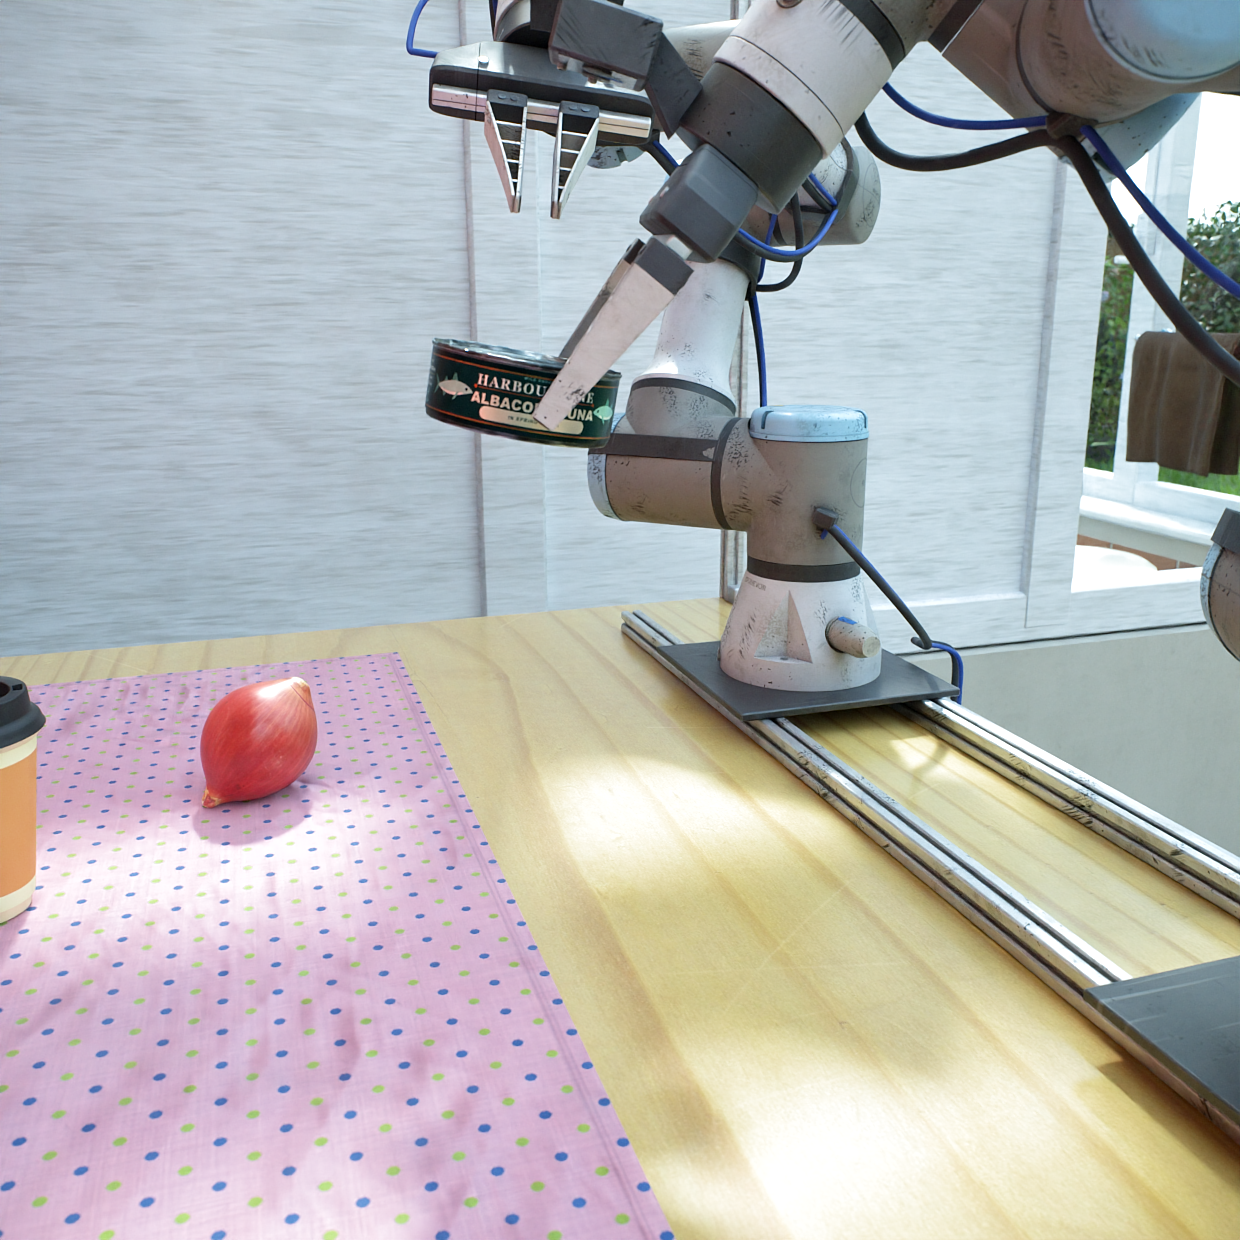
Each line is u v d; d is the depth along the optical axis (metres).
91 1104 0.460
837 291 1.614
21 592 1.383
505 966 0.555
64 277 1.315
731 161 0.464
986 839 0.688
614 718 0.892
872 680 0.896
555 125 0.655
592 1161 0.428
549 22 0.642
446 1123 0.448
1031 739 1.876
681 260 0.441
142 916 0.602
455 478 1.512
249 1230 0.397
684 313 0.941
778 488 0.859
